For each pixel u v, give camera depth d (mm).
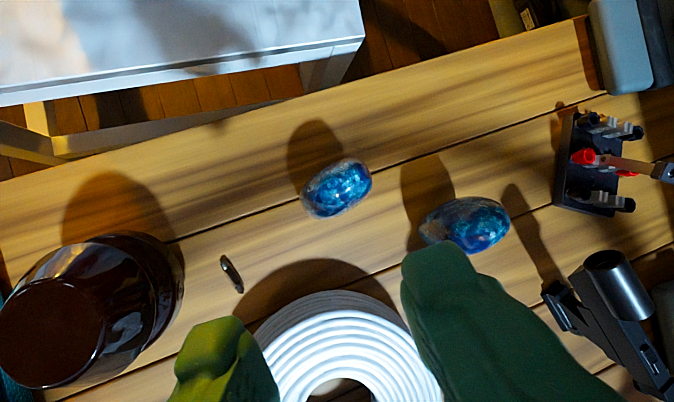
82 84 355
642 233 358
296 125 303
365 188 222
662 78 331
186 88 822
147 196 279
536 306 333
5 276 258
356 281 307
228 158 291
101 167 274
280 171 298
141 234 253
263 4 369
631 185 359
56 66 331
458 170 327
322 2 380
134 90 802
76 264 185
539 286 334
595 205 333
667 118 372
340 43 391
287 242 295
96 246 202
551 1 865
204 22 357
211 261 284
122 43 342
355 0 387
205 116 624
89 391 264
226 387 73
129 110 797
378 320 252
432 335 64
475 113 333
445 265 72
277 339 238
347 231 305
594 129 331
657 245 360
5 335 167
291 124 302
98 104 787
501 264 328
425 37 937
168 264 245
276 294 291
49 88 348
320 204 226
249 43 363
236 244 288
